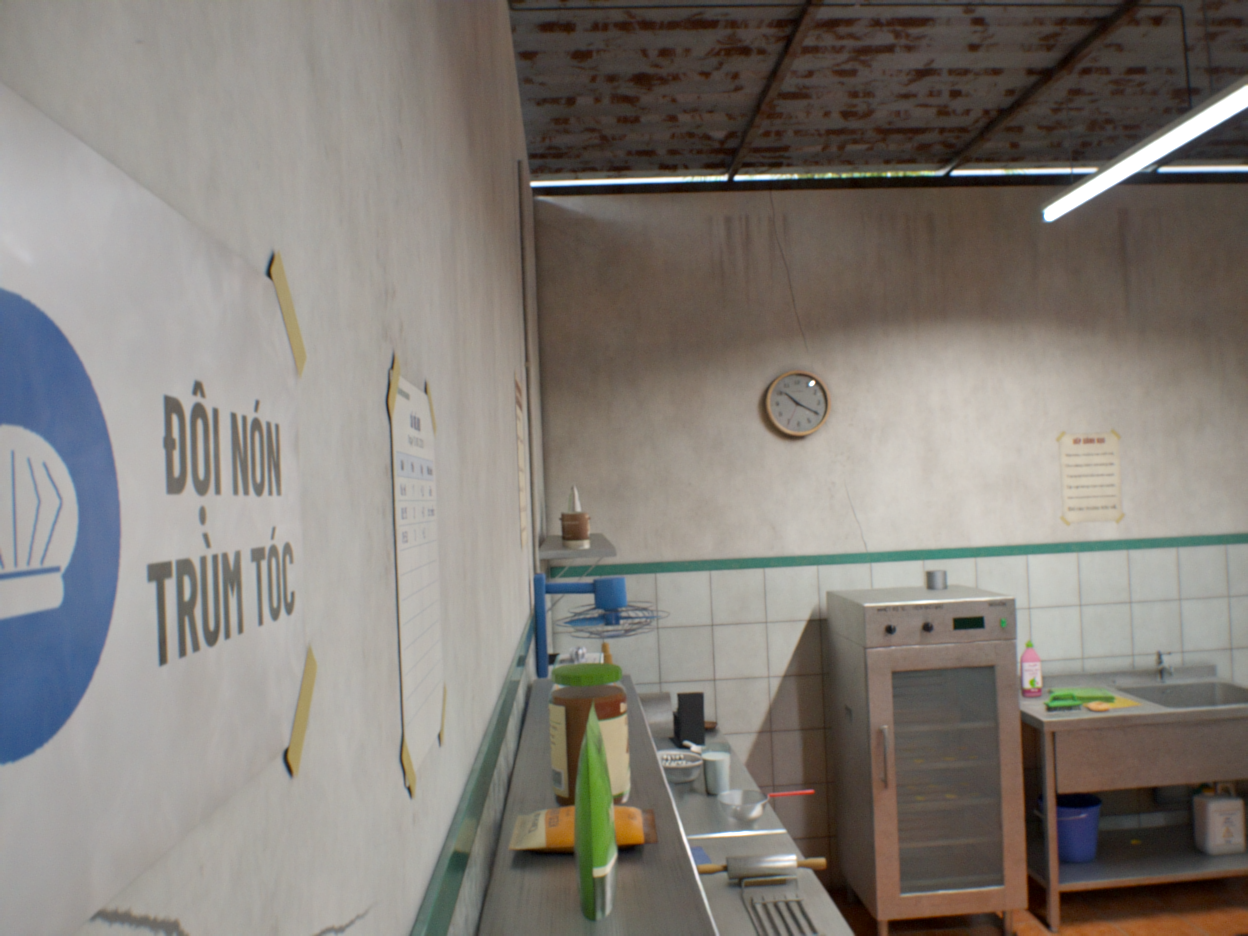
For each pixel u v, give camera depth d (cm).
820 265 459.2
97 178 26.3
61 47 24.9
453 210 116.9
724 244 457.3
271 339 41.8
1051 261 464.9
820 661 453.0
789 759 451.0
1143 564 462.0
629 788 138.4
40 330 23.2
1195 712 397.2
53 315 23.8
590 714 106.7
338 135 56.9
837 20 322.0
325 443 51.3
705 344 455.5
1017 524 460.5
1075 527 461.8
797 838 450.1
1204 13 273.4
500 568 168.1
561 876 112.1
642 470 452.4
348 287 58.2
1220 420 467.0
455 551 105.6
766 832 297.5
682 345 454.9
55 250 24.0
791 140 429.8
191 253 33.0
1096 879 397.0
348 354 57.6
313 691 46.9
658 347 454.4
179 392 31.6
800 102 386.6
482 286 154.5
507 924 99.6
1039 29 329.6
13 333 22.0
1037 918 408.4
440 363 99.5
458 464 111.9
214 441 34.6
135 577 27.8
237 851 35.5
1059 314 464.4
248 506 38.0
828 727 452.3
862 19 322.2
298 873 42.9
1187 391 466.5
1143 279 467.0
